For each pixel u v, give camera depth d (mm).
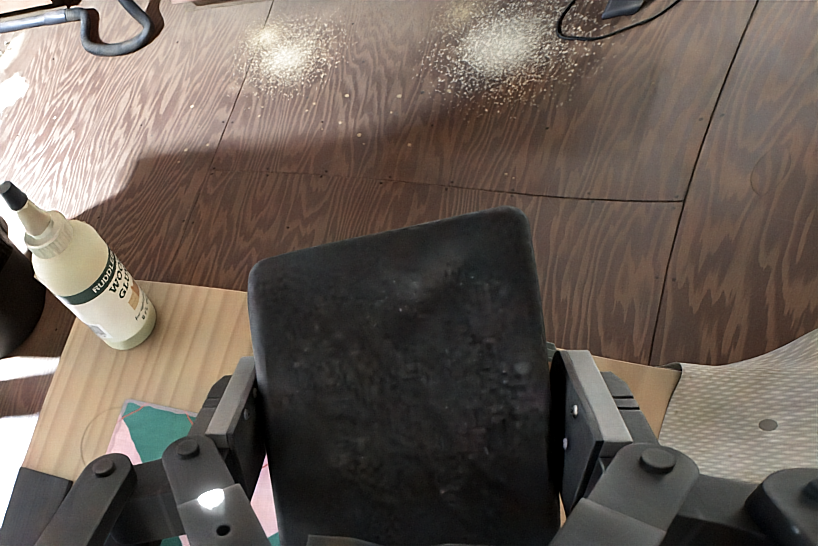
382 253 110
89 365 434
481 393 105
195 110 1481
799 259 905
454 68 1219
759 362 293
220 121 1440
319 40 1382
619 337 982
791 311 893
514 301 99
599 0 1127
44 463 431
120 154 1544
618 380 98
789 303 896
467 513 109
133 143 1536
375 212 1220
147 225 1444
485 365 104
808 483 64
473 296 103
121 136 1561
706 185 978
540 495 102
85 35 1688
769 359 292
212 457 105
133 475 112
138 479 115
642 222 1004
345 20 1365
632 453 77
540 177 1096
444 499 111
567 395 99
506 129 1144
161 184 1460
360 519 120
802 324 884
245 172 1371
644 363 957
